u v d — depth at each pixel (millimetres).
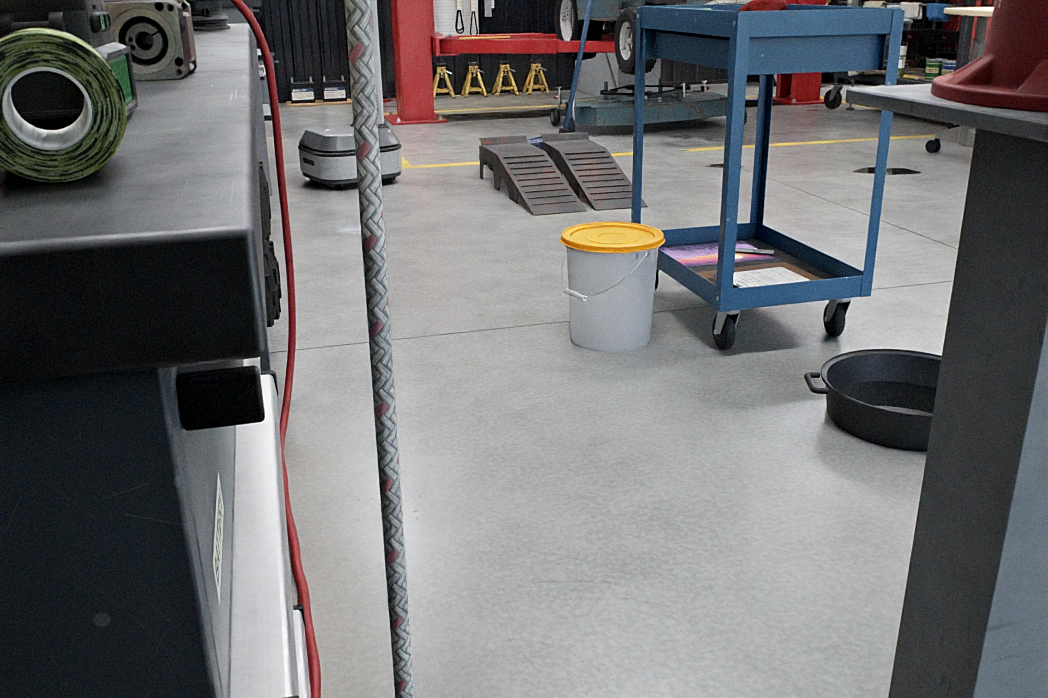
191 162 404
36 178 362
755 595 1534
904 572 1586
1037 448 722
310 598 1543
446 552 1663
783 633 1443
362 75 433
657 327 2721
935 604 835
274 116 1960
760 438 2057
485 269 3294
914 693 878
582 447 2030
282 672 432
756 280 2638
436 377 2401
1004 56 661
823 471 1915
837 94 7055
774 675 1356
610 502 1814
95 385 311
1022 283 697
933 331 2659
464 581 1582
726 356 2505
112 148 370
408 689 557
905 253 3411
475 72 8184
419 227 3872
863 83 8881
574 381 2364
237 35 1447
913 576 861
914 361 2260
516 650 1416
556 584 1570
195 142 455
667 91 6245
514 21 8335
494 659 1398
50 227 298
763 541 1681
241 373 354
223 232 294
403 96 6702
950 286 3042
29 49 347
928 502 829
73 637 340
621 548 1667
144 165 399
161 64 768
